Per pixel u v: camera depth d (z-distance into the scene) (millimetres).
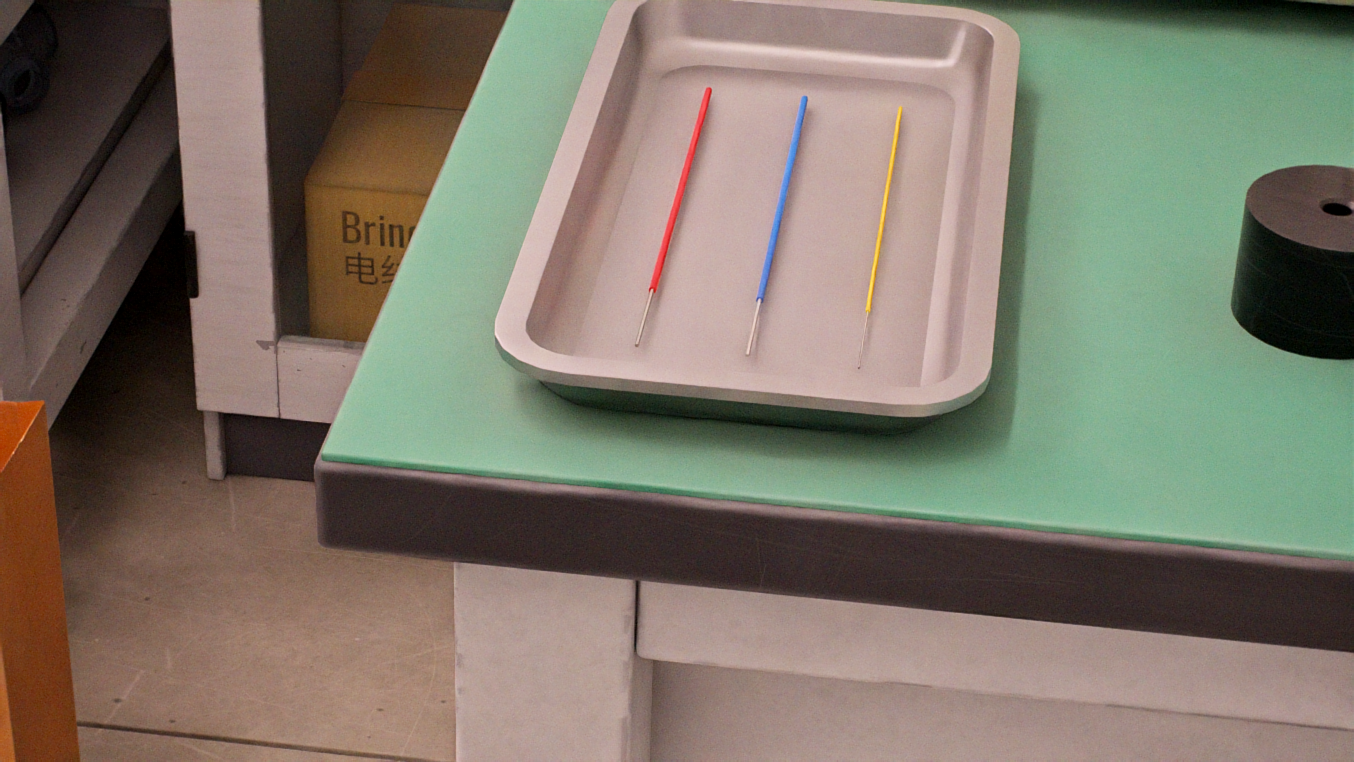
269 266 2076
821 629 828
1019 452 791
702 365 821
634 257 870
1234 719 826
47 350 2011
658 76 968
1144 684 823
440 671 2015
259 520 2157
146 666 2011
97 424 2257
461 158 921
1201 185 918
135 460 2218
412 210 2128
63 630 1776
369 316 2178
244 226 2062
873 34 973
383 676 2009
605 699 847
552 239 839
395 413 799
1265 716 823
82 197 2194
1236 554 759
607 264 866
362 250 2150
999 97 920
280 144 2276
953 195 904
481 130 937
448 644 2040
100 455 2222
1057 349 835
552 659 842
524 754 861
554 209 854
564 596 830
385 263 2153
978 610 778
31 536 1697
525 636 839
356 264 2157
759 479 777
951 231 885
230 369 2125
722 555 779
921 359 827
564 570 789
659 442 791
